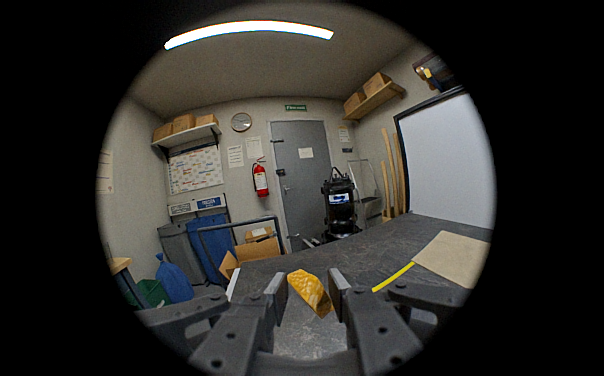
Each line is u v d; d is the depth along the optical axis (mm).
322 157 1813
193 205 1348
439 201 540
